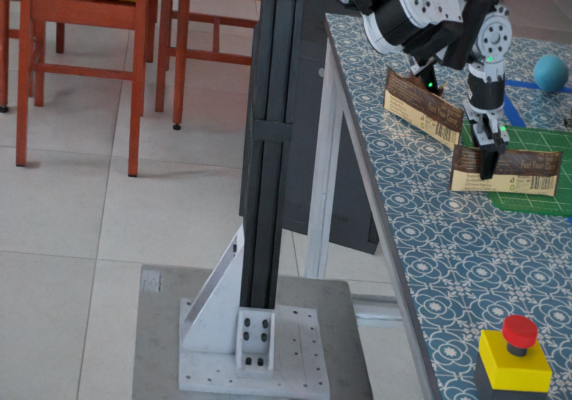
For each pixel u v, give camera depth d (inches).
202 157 140.36
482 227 60.41
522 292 54.87
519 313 53.08
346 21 88.23
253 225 65.05
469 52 58.20
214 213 128.00
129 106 150.86
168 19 146.16
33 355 99.58
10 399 93.72
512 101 78.15
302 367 67.35
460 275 55.45
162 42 147.20
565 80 80.29
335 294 76.08
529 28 210.71
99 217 123.24
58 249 116.08
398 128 70.72
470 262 56.78
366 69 79.29
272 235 65.40
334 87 89.76
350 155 122.04
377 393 102.44
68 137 139.74
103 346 102.44
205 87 160.69
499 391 44.84
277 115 62.40
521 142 71.44
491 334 46.56
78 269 113.28
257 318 66.46
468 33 56.38
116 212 124.79
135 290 111.48
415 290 53.54
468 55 59.00
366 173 69.31
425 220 60.13
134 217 124.41
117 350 102.24
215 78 164.28
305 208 132.24
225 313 66.48
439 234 58.95
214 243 122.02
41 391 95.33
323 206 93.38
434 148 68.81
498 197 63.71
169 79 161.37
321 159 91.43
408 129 70.83
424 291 53.59
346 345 70.89
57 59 161.94
